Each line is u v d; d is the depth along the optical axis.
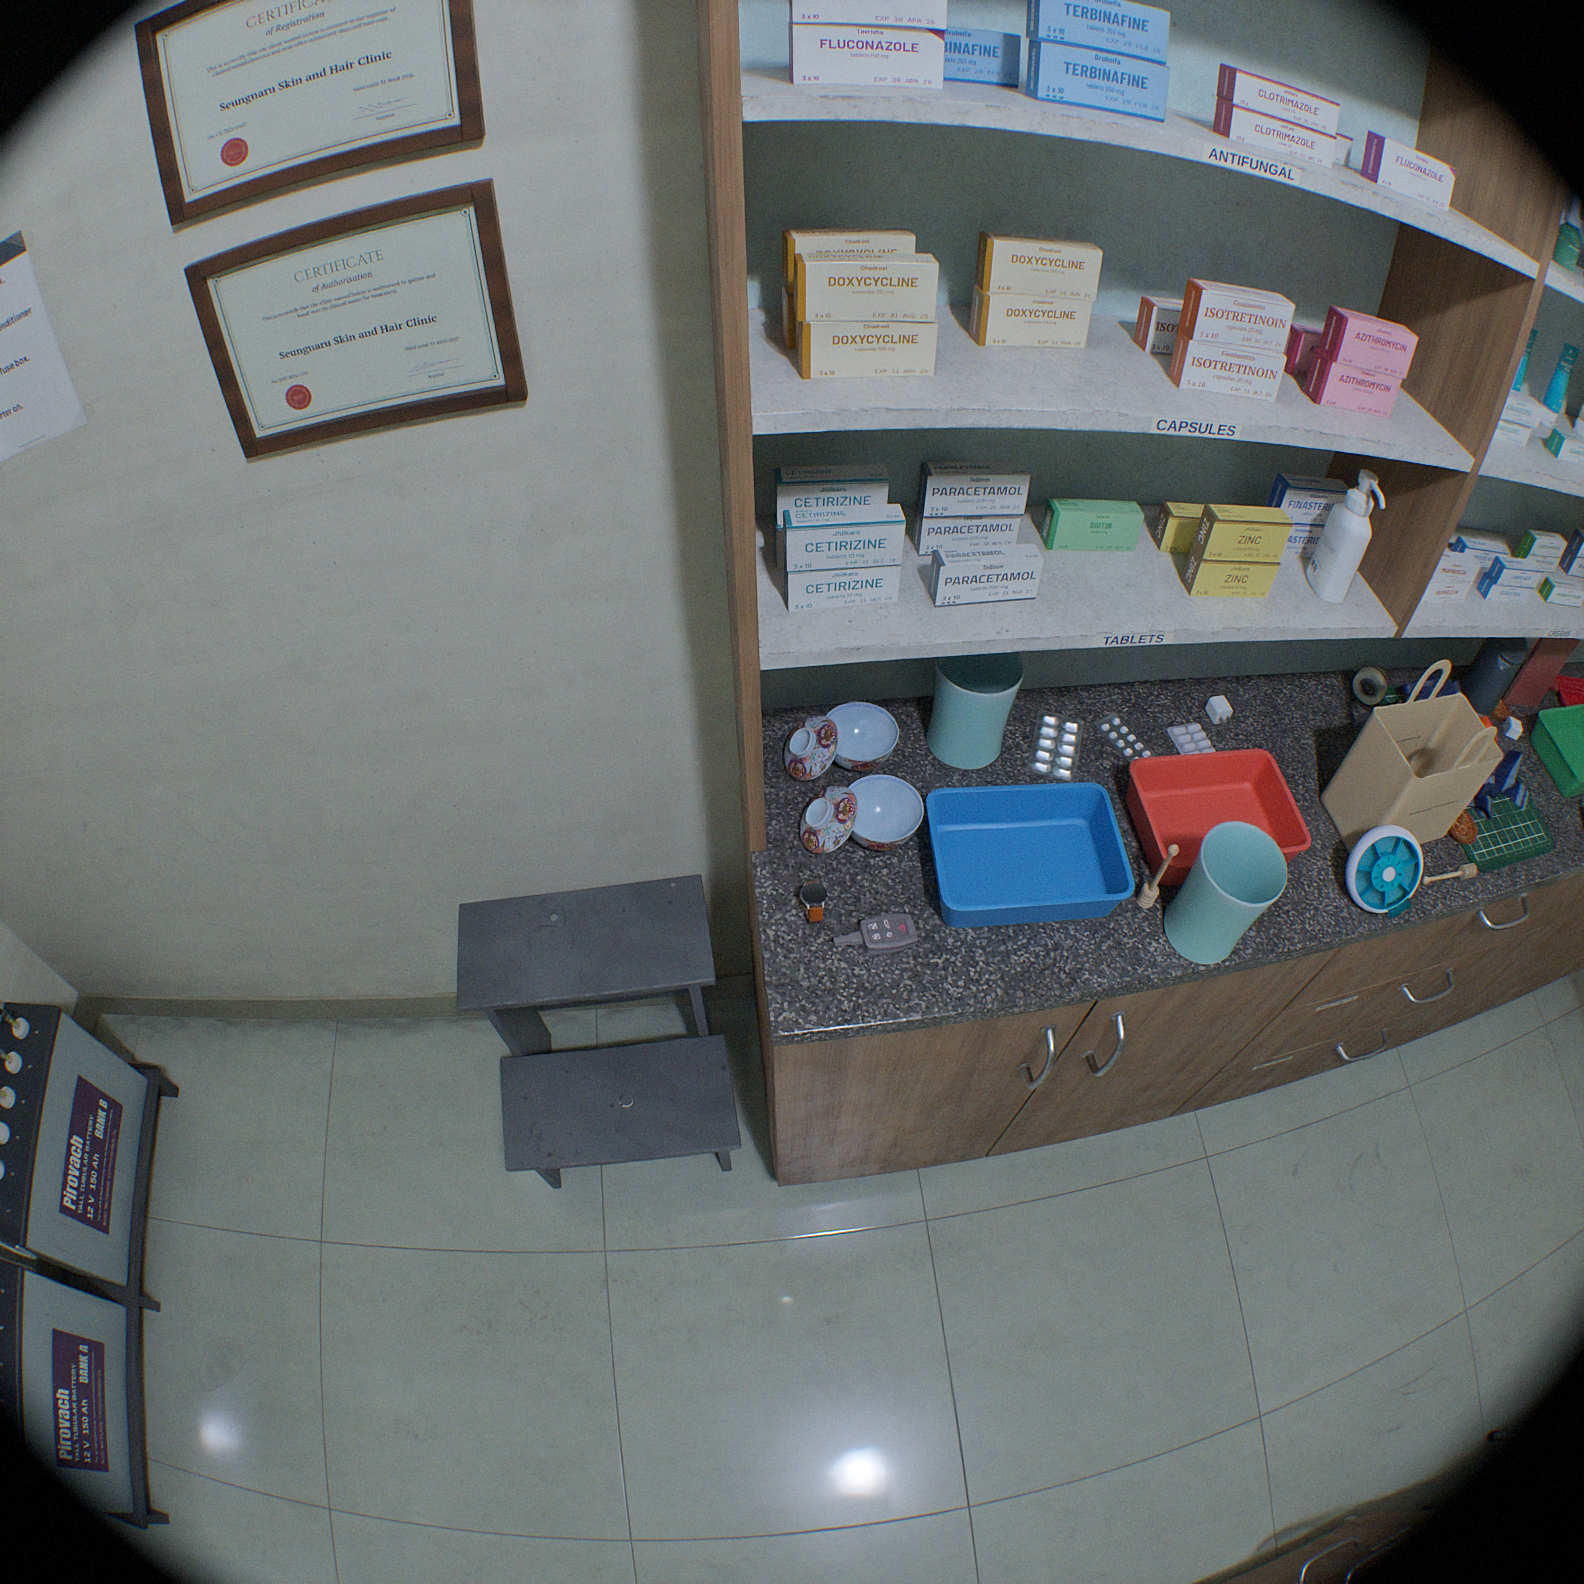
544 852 1.394
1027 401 0.630
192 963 1.595
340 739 1.149
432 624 1.020
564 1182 1.590
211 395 0.732
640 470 0.897
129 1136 1.436
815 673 1.128
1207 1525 1.053
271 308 0.672
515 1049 1.480
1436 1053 1.631
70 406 0.685
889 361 0.640
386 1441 1.218
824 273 0.578
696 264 0.725
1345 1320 1.281
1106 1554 1.053
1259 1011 1.131
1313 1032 1.288
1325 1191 1.474
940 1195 1.564
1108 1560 1.043
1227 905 0.826
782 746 1.129
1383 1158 1.495
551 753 1.219
